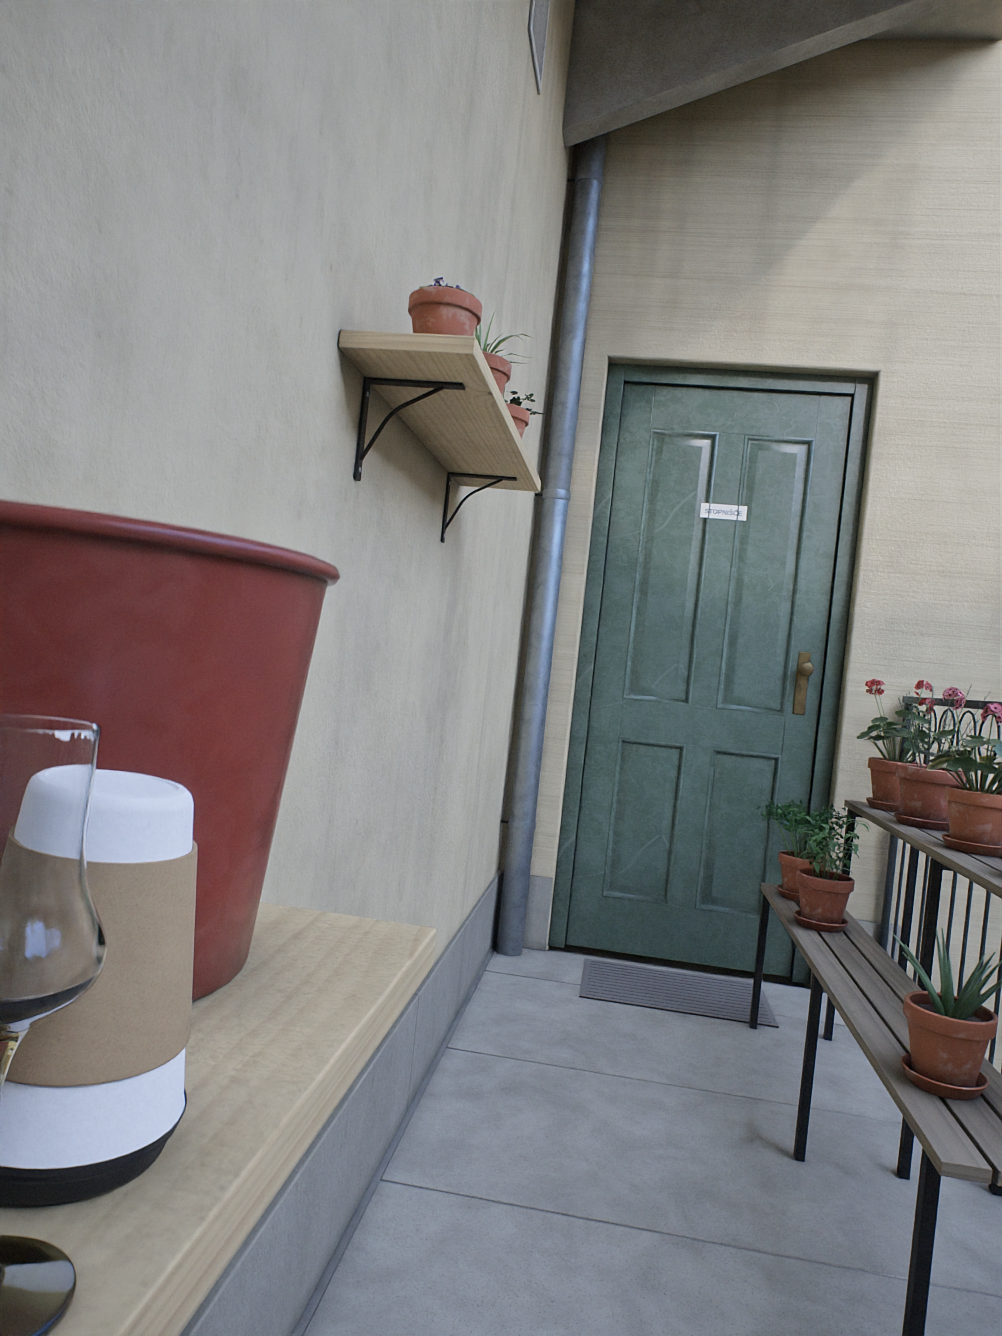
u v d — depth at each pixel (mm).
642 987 2910
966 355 3025
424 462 1577
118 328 656
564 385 3095
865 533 3066
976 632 3014
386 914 1645
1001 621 3003
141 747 332
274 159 878
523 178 2264
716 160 3145
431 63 1368
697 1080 2280
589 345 3202
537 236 2592
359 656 1319
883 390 3061
